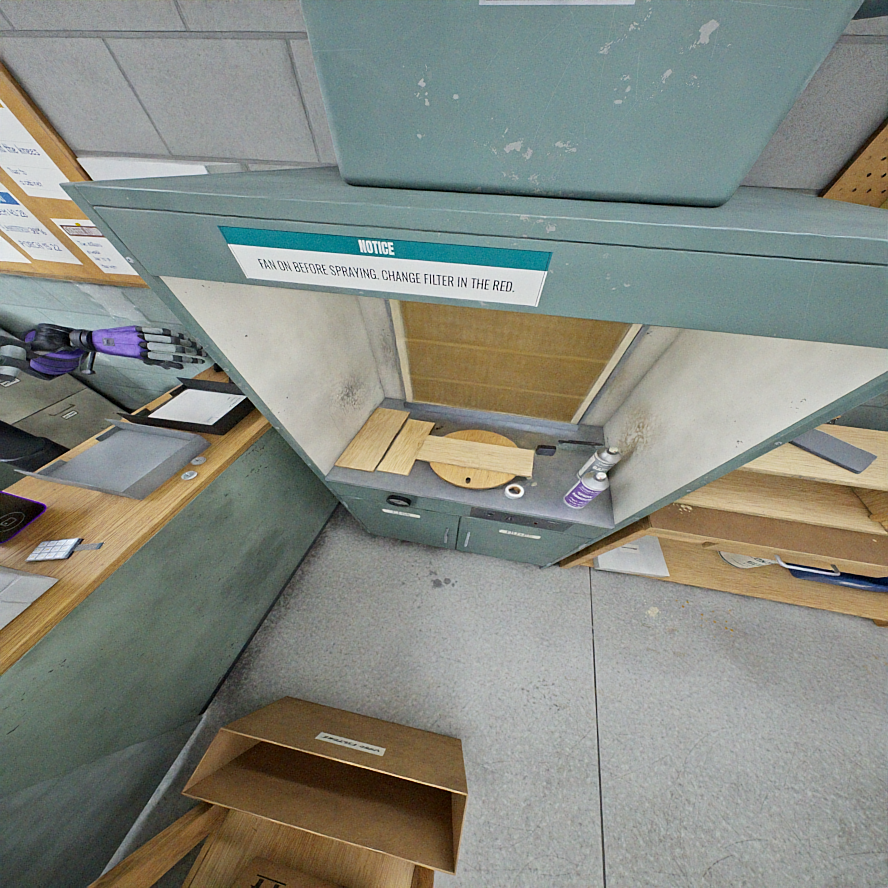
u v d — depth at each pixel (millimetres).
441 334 852
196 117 695
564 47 253
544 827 934
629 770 1026
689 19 232
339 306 773
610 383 947
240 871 778
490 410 1108
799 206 370
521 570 1502
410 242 289
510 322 780
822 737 1101
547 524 913
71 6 585
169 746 951
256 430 972
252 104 659
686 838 928
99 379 1865
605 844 915
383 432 1060
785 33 230
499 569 1502
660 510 824
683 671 1229
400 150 329
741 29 232
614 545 1051
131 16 582
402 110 302
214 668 1056
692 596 1440
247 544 1056
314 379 750
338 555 1526
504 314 763
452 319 804
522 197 342
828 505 835
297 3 535
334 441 923
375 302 849
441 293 328
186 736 1010
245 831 823
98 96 695
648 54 249
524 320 768
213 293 459
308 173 489
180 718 965
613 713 1129
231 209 293
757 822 955
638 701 1156
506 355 875
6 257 1144
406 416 1127
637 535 927
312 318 686
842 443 694
